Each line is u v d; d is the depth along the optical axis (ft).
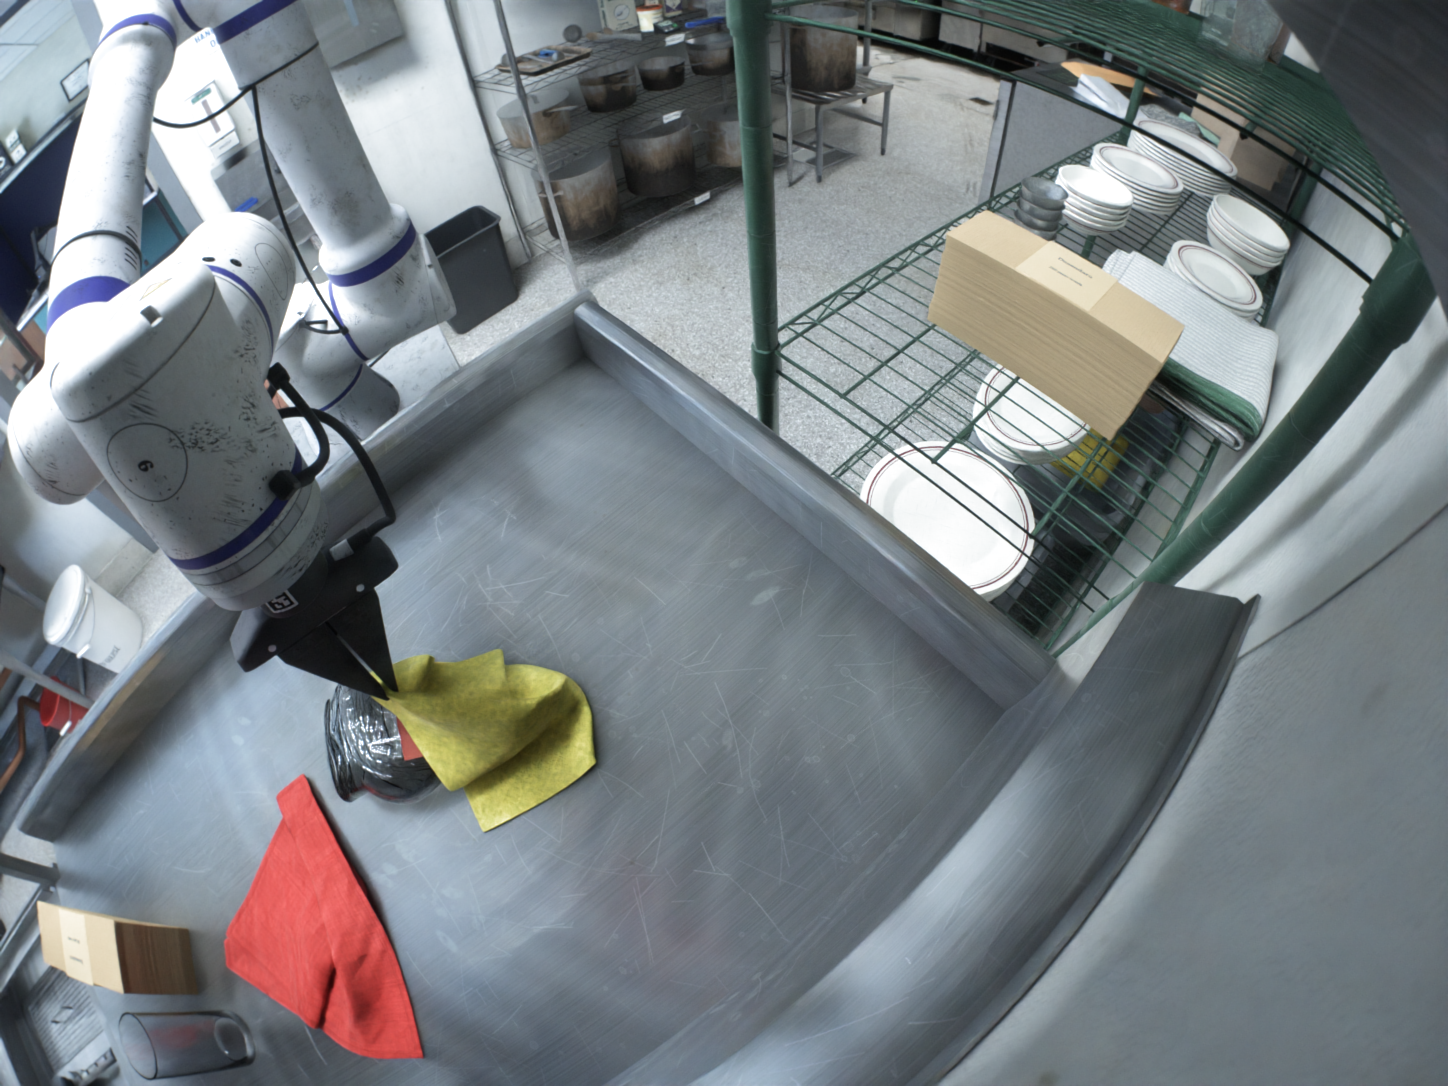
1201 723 0.720
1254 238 1.912
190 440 0.616
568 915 1.379
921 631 1.709
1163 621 0.942
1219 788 0.557
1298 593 0.660
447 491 2.136
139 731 1.632
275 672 1.780
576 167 6.262
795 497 1.797
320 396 2.708
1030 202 1.964
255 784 1.559
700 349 6.477
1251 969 0.273
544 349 2.280
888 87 7.731
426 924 1.353
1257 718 0.580
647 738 1.634
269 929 1.278
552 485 2.110
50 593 4.410
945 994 0.636
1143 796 0.719
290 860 1.423
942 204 7.966
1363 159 0.596
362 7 3.661
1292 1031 0.179
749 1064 0.667
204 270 0.597
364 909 1.330
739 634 1.780
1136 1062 0.297
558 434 2.234
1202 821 0.539
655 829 1.500
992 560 2.655
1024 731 1.102
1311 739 0.426
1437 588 0.315
